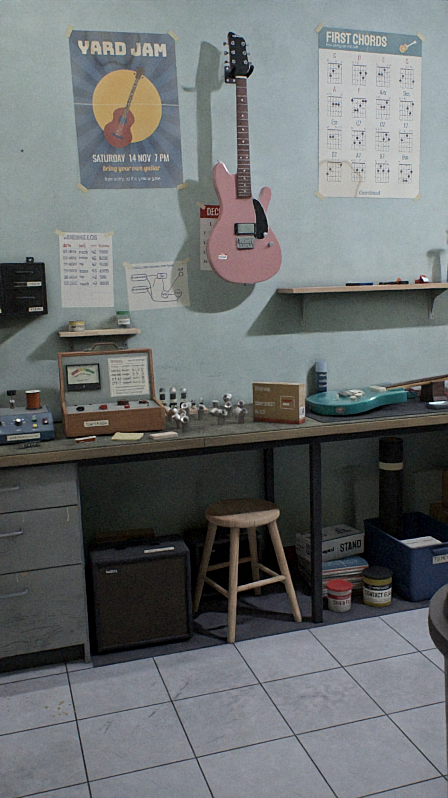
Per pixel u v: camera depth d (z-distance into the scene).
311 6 3.112
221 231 2.994
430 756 2.077
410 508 3.612
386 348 3.448
